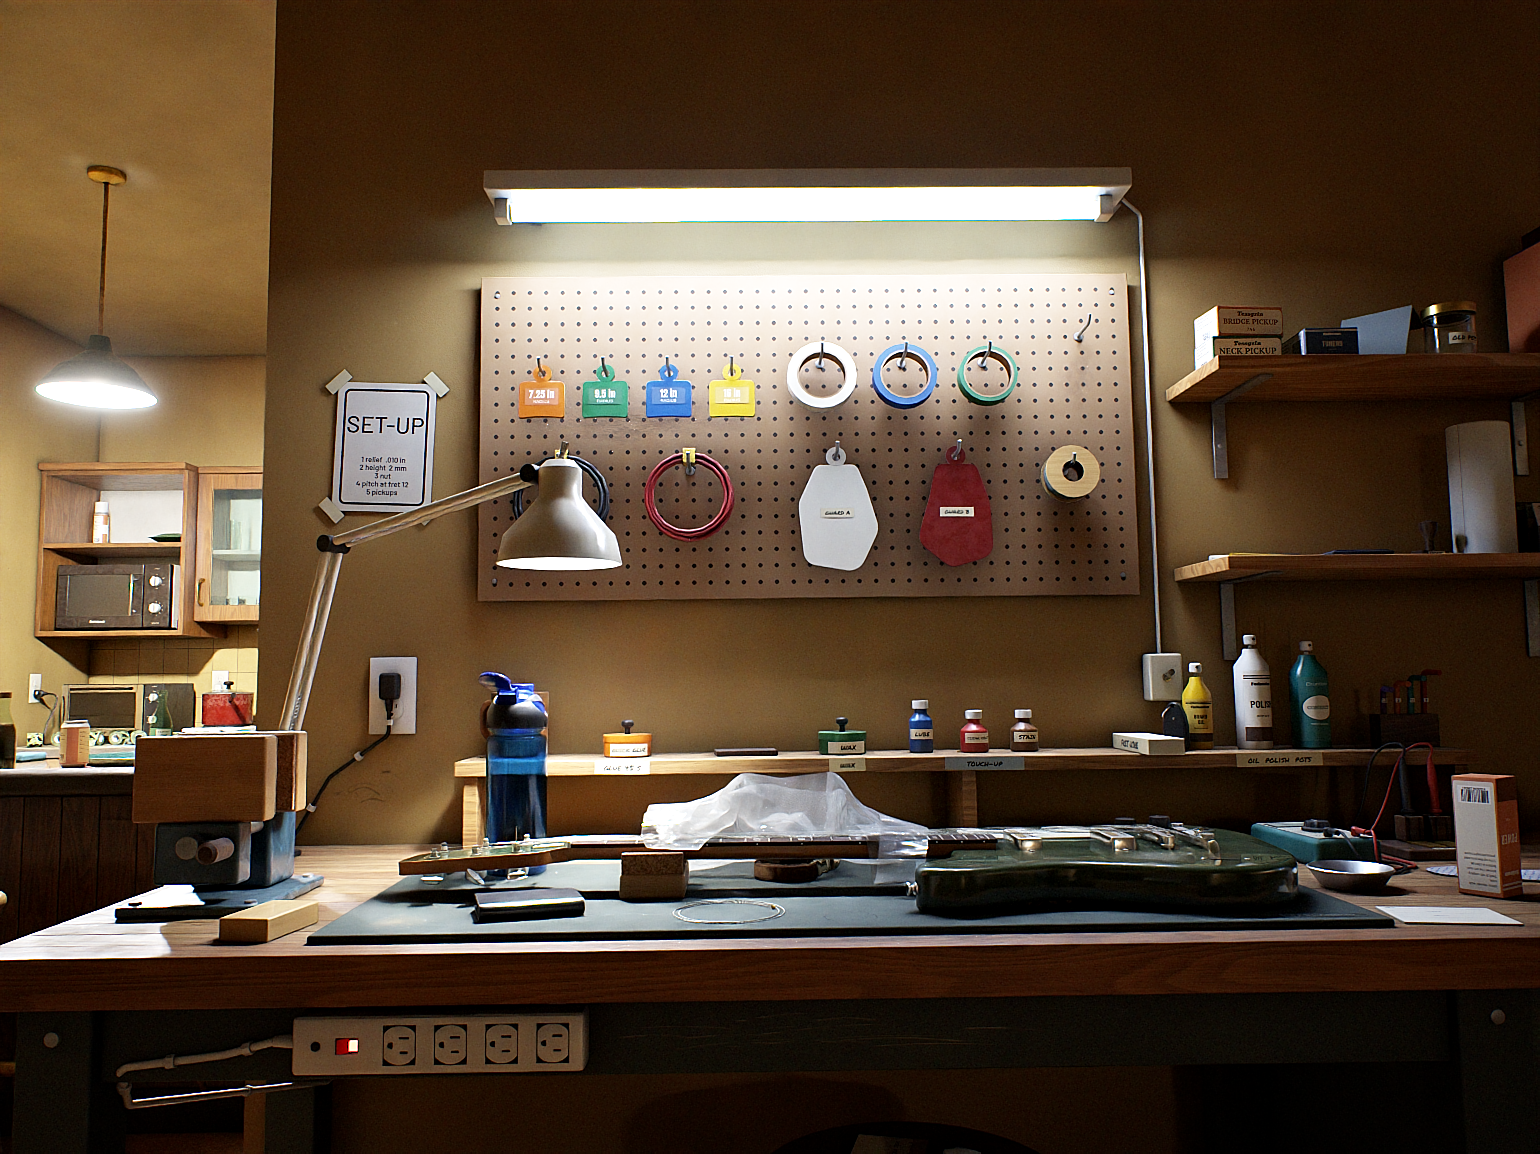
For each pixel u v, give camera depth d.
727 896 1.237
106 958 1.024
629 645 1.753
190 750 1.227
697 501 1.753
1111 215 1.707
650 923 1.105
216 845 1.159
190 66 2.779
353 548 1.761
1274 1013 1.087
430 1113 1.686
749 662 1.753
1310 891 1.229
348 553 1.760
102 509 4.864
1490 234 1.833
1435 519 1.789
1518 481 1.796
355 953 1.031
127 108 2.978
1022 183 1.673
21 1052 1.053
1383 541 1.784
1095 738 1.750
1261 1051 1.083
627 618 1.757
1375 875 1.250
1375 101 1.850
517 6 1.844
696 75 1.838
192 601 4.791
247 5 2.531
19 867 3.012
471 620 1.753
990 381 1.776
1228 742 1.752
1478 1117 1.066
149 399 3.407
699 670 1.751
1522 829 1.746
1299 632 1.769
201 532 4.831
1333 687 1.762
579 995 1.026
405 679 1.738
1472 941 1.042
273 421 1.777
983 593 1.746
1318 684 1.656
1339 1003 1.088
